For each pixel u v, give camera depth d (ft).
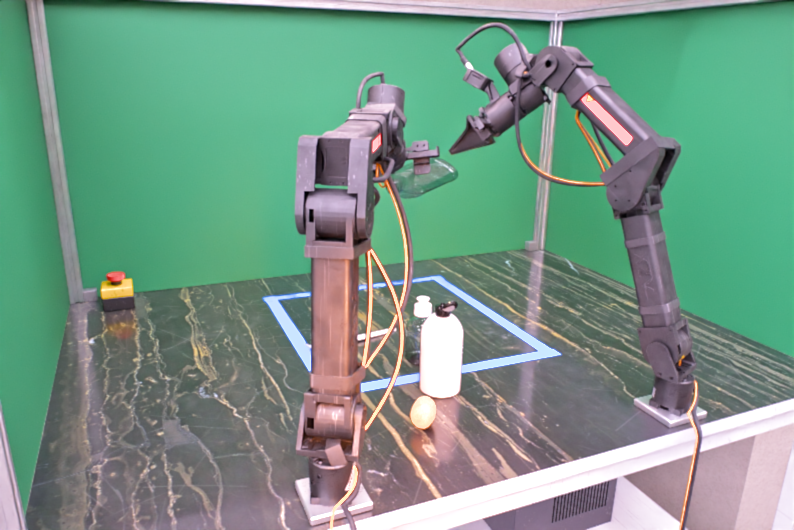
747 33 4.168
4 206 2.847
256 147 5.179
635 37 5.090
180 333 4.353
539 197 6.413
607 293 5.274
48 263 3.980
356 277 2.513
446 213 6.075
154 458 2.953
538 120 6.191
